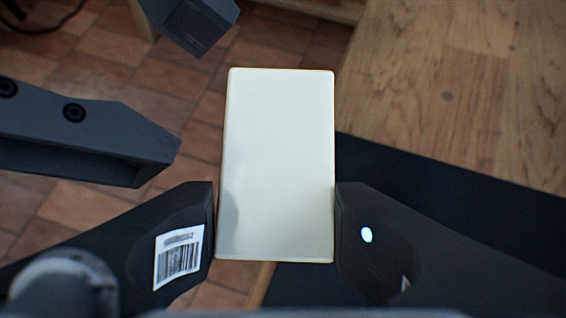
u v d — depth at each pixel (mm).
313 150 162
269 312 60
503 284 91
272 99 170
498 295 87
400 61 431
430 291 88
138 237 110
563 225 341
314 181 158
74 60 1486
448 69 426
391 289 119
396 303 84
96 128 119
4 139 126
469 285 90
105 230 114
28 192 1237
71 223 1190
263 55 1498
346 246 138
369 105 404
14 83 110
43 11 1606
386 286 122
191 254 134
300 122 166
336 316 60
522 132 389
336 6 1178
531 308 83
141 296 85
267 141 164
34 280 71
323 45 1525
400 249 113
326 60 1487
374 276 128
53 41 1530
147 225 117
